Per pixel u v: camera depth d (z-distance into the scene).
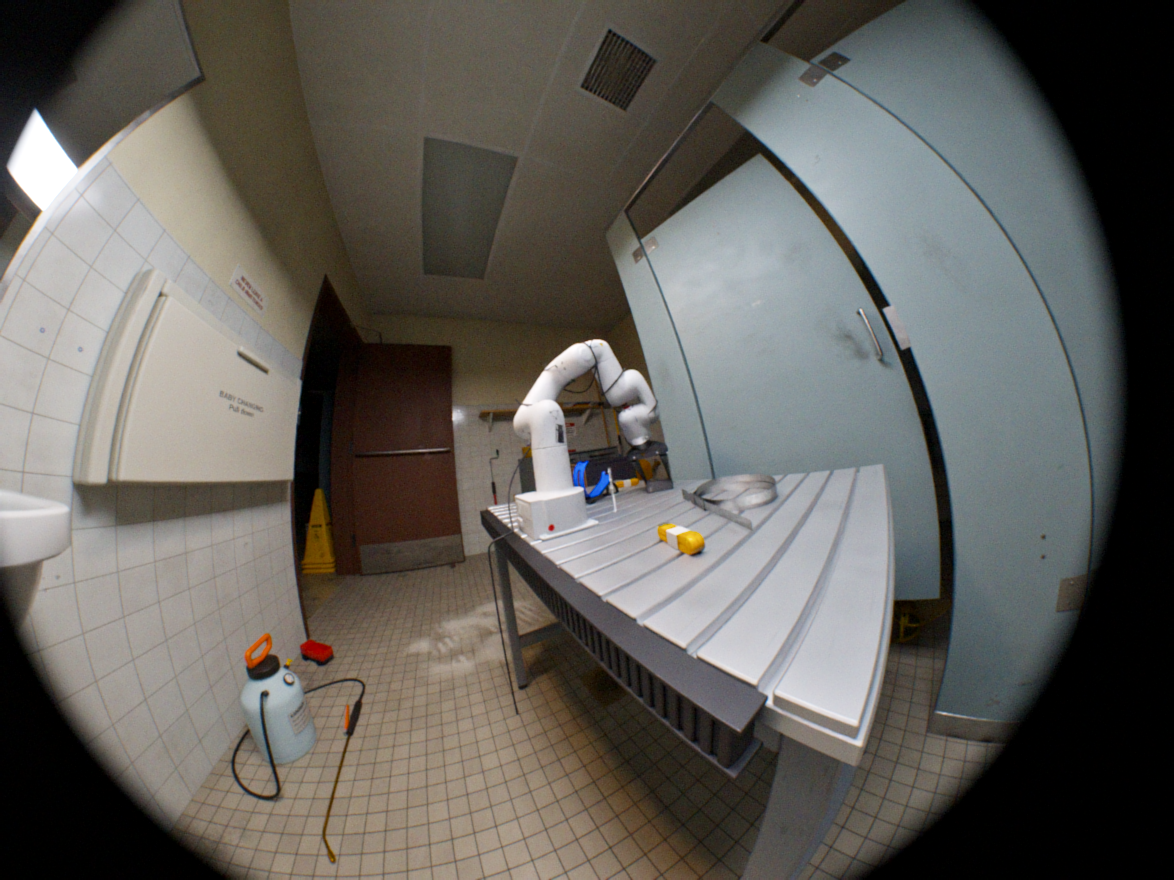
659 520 0.404
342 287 1.536
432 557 1.778
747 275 0.656
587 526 0.440
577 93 0.834
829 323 0.471
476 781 0.262
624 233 1.094
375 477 1.792
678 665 0.104
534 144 1.092
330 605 1.030
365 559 1.551
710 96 0.533
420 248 1.693
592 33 0.564
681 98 0.820
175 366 0.303
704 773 0.212
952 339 0.179
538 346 3.041
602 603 0.196
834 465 0.448
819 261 0.475
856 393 0.416
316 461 4.343
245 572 0.496
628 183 1.374
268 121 0.440
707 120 0.914
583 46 0.619
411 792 0.206
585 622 0.184
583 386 3.121
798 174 0.395
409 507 1.837
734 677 0.082
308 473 3.874
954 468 0.172
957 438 0.173
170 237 0.263
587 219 1.667
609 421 3.106
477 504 2.217
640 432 0.653
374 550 1.605
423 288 2.144
